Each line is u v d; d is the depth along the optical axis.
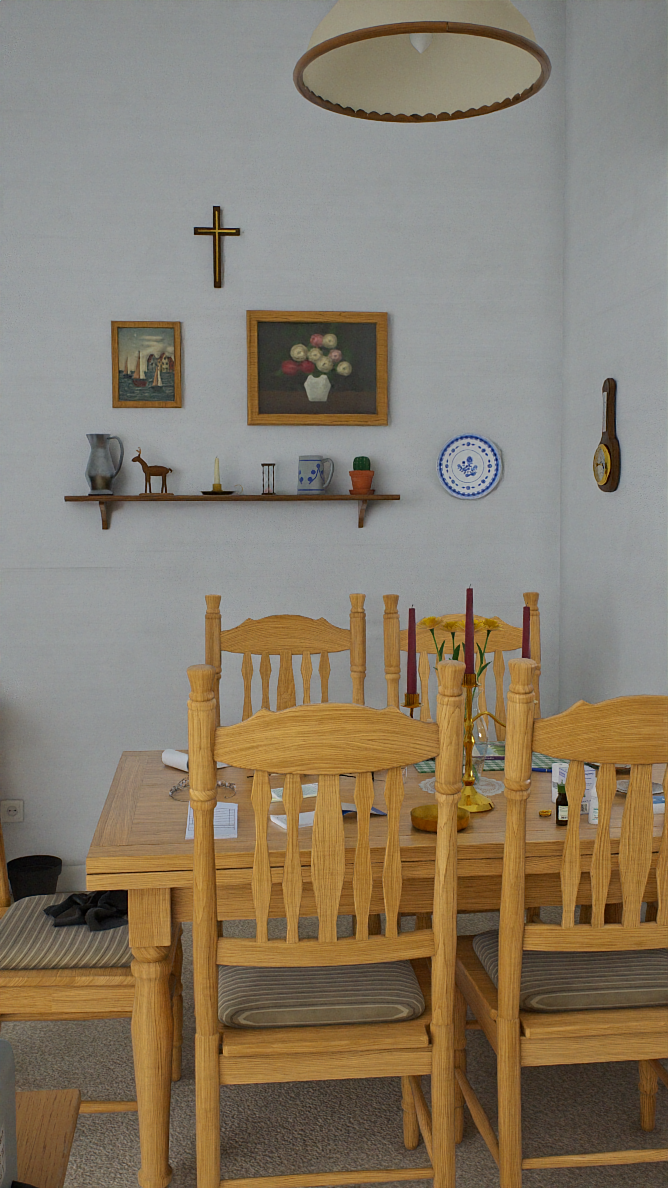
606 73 3.701
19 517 4.033
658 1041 2.115
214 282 4.020
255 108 4.013
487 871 2.182
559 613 4.271
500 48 2.593
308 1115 2.630
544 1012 2.138
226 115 4.004
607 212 3.708
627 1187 2.351
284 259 4.064
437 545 4.204
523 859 2.019
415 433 4.163
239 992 2.154
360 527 4.150
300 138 4.038
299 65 2.406
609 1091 2.731
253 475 4.111
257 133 4.020
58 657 4.086
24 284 3.974
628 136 3.516
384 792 1.947
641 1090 2.551
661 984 2.187
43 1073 2.827
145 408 4.052
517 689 1.955
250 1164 2.437
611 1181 2.371
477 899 2.274
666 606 3.268
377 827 2.282
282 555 4.145
